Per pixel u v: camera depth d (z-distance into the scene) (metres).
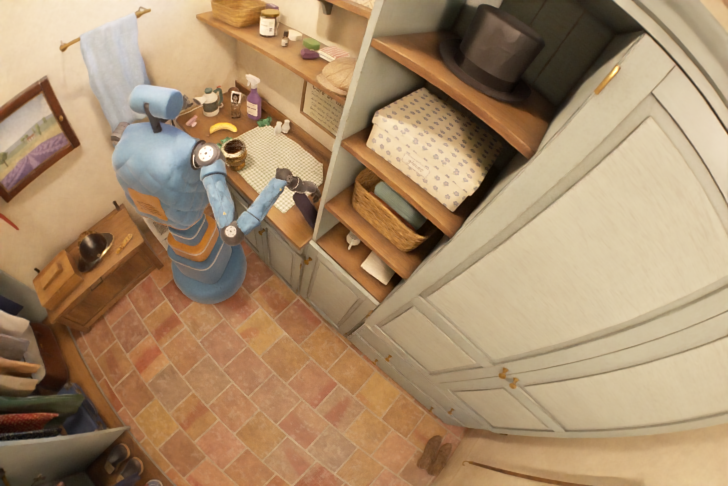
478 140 0.760
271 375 1.748
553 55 0.584
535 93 0.646
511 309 0.706
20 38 0.371
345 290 1.379
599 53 0.472
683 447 0.434
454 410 1.478
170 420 1.398
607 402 0.612
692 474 0.320
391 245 1.044
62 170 0.982
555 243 0.505
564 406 0.774
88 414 1.071
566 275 0.525
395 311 1.181
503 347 0.827
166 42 1.042
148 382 1.462
